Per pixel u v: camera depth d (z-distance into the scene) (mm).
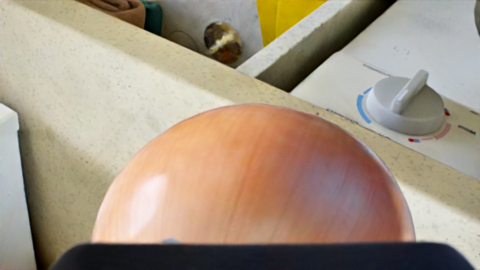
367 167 153
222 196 139
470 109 554
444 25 678
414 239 159
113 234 150
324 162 147
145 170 152
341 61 589
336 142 154
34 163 622
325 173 145
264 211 137
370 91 540
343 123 445
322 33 628
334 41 666
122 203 151
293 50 585
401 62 611
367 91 556
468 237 396
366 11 715
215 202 139
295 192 140
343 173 147
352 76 572
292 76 608
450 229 400
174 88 471
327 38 645
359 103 542
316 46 629
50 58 531
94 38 496
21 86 573
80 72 518
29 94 572
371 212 145
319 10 638
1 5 535
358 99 546
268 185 140
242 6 983
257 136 149
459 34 667
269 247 51
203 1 1017
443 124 533
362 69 582
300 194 140
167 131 163
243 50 1022
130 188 152
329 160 148
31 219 679
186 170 145
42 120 579
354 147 157
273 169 142
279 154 145
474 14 710
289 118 158
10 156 582
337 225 139
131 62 482
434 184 408
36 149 608
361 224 142
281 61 573
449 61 623
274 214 137
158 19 1062
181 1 1040
